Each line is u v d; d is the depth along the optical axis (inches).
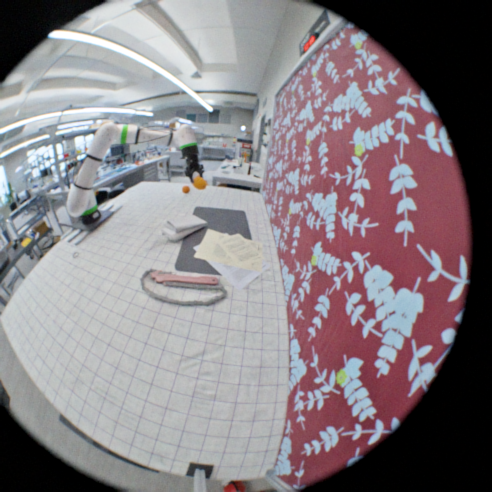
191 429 6.92
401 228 3.70
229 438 6.03
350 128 6.92
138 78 96.45
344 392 3.78
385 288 4.51
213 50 63.47
